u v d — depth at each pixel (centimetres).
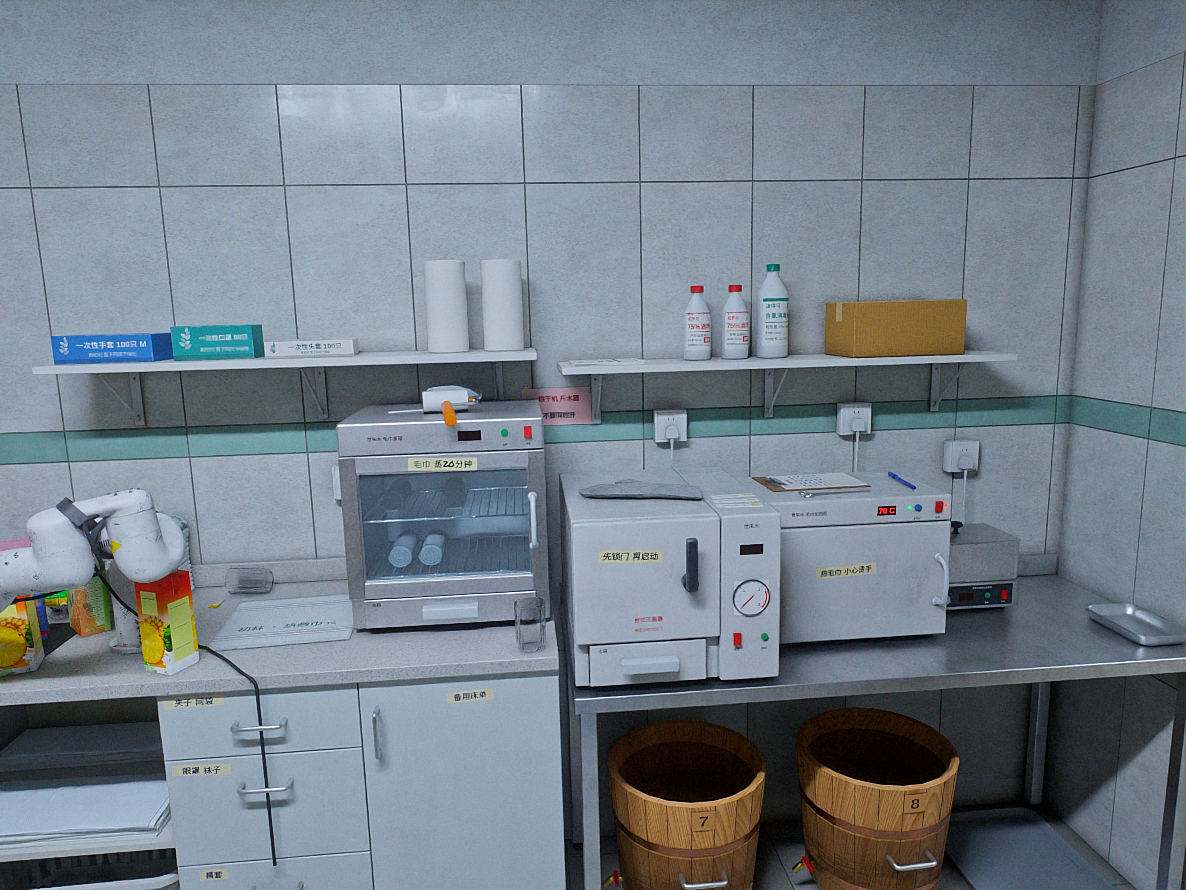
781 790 244.1
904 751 222.7
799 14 207.2
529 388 216.2
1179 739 189.3
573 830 233.7
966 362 208.2
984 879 219.0
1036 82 216.0
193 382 207.6
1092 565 226.0
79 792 181.9
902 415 227.7
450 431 172.8
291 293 206.3
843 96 211.4
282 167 201.2
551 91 204.1
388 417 179.3
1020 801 253.1
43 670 166.0
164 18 193.3
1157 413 200.8
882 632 192.1
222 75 196.6
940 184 217.7
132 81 194.9
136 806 176.2
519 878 176.1
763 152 211.8
